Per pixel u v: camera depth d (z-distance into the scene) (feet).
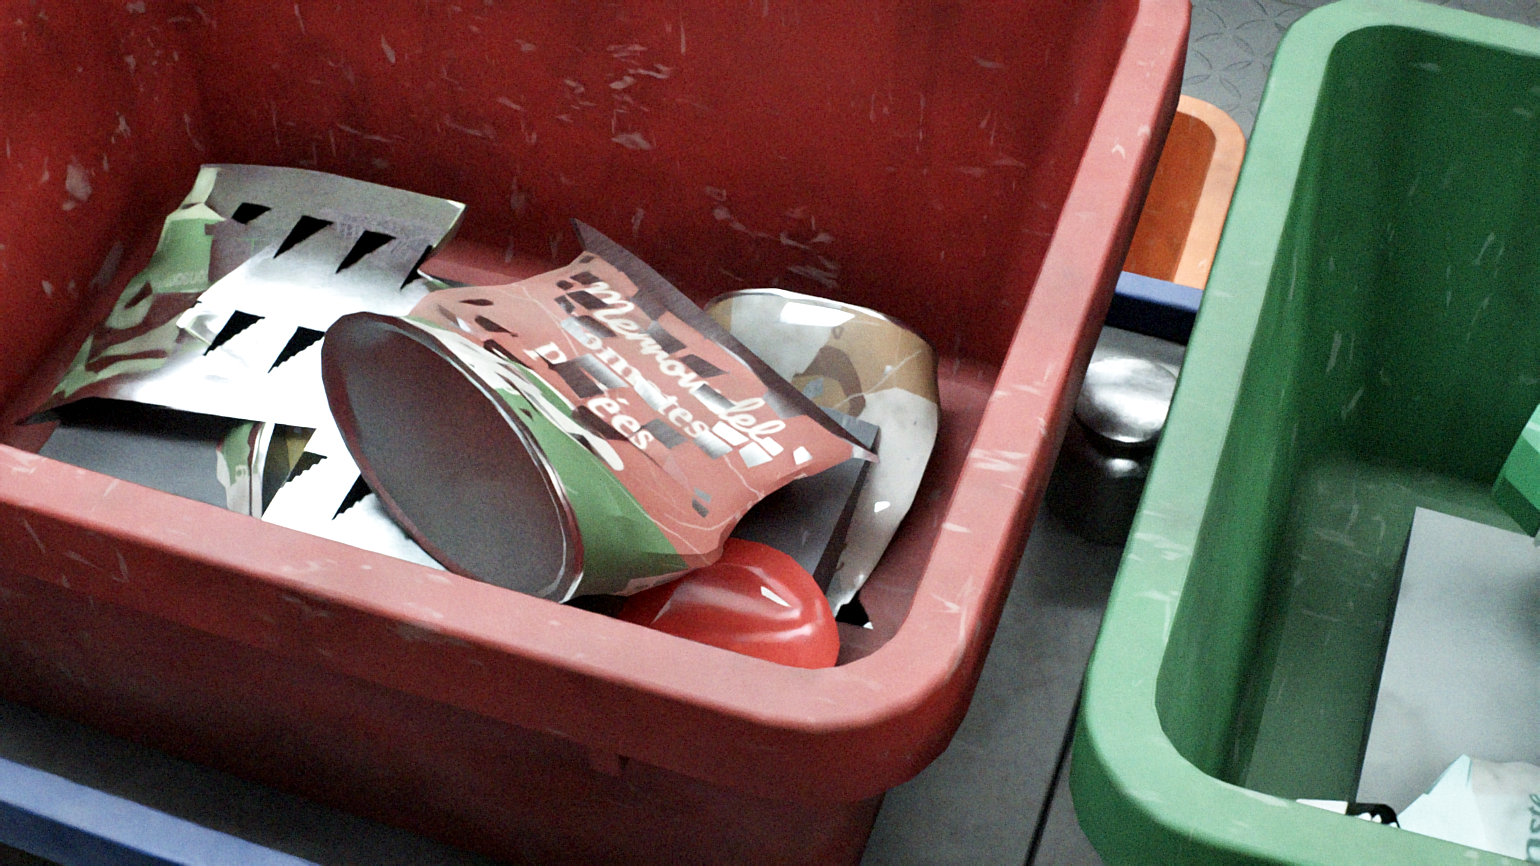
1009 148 2.233
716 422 2.123
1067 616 2.229
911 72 2.212
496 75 2.394
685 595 2.093
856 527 2.261
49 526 1.622
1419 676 2.049
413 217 2.410
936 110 2.232
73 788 1.903
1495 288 2.141
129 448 2.261
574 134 2.412
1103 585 2.255
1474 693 2.031
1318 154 1.982
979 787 2.091
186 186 2.636
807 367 2.307
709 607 2.090
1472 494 2.303
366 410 2.081
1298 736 2.109
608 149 2.410
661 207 2.439
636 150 2.398
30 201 2.375
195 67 2.534
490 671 1.553
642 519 1.958
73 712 2.102
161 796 2.089
